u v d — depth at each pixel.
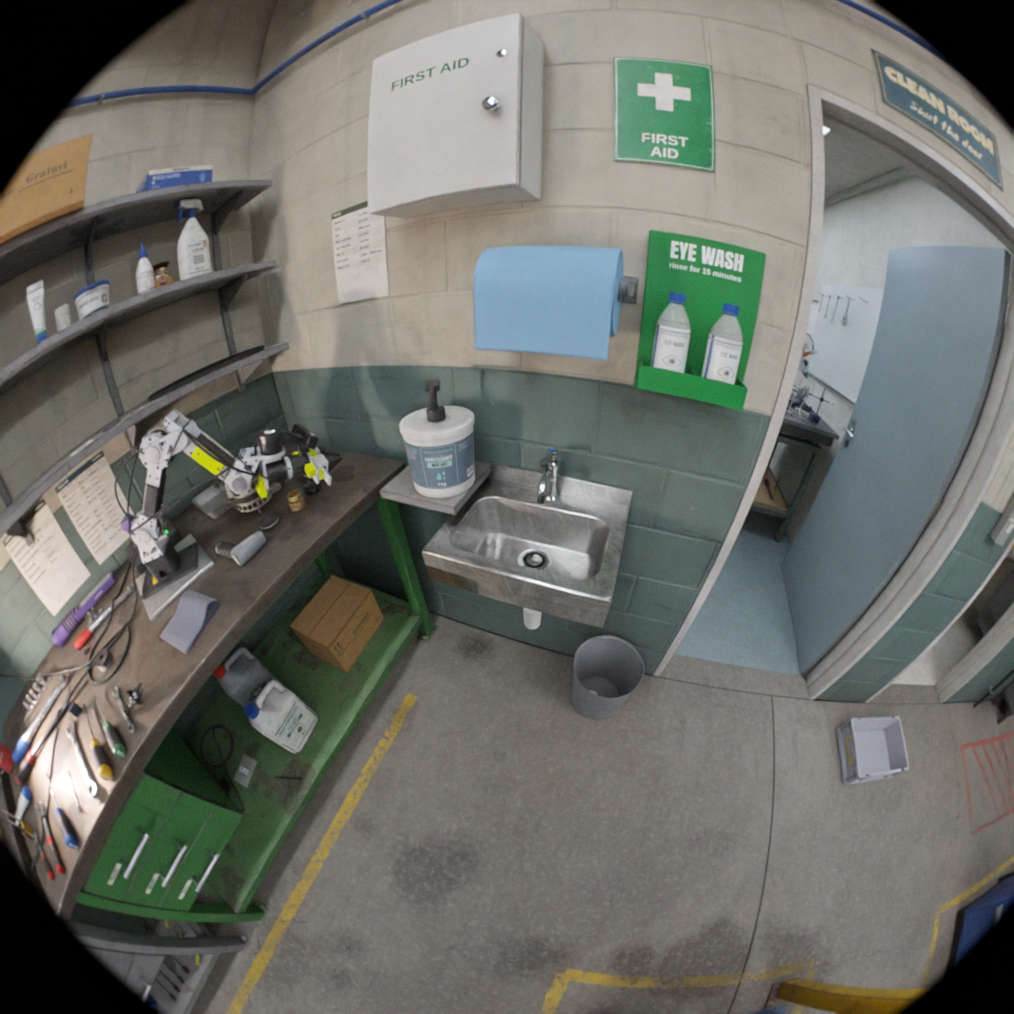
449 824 0.900
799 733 1.067
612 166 0.466
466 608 1.541
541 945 0.537
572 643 1.436
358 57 0.292
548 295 0.524
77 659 0.320
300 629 1.112
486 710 1.284
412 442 0.773
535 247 0.519
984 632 0.989
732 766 1.021
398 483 0.921
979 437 0.435
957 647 1.111
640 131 0.391
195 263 0.498
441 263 0.705
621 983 0.381
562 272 0.499
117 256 0.307
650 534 0.983
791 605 1.627
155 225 0.374
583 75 0.323
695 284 0.562
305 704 0.961
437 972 0.418
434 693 1.331
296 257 0.771
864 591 0.988
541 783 1.044
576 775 1.067
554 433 0.899
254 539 0.694
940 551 0.612
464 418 0.818
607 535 0.856
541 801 0.987
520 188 0.467
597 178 0.492
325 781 0.954
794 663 1.362
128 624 0.461
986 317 0.279
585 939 0.549
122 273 0.356
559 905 0.664
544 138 0.455
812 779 0.880
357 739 1.124
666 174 0.443
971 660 0.744
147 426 0.643
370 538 1.484
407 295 0.782
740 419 0.705
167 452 0.482
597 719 1.240
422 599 1.426
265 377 1.073
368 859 0.742
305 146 0.509
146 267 0.362
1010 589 0.794
